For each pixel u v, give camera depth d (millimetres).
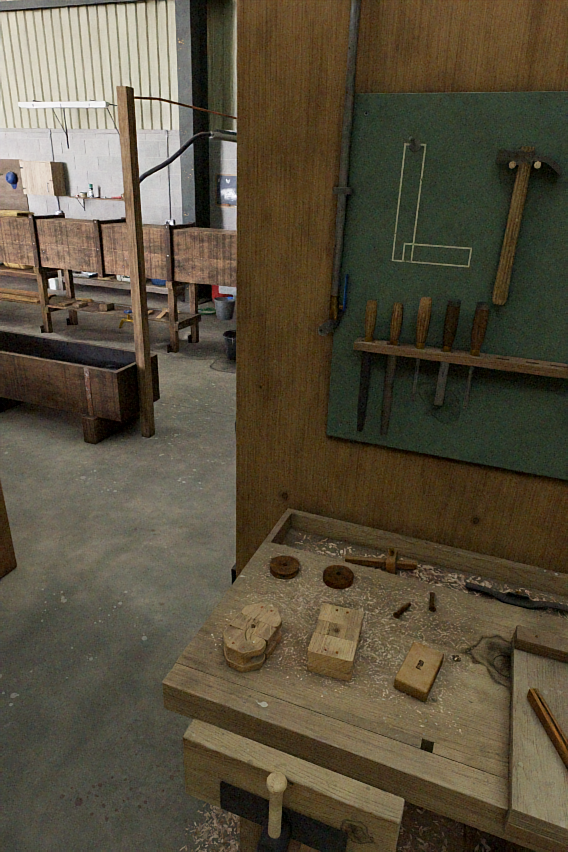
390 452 1600
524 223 1256
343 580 1413
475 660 1213
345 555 1632
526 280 1297
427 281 1376
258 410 1707
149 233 5823
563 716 1050
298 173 1411
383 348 1423
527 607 1442
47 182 8964
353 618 1239
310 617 1315
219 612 1319
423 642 1255
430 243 1342
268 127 1396
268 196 1459
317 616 1319
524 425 1419
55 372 3991
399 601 1376
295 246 1482
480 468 1522
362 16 1240
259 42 1333
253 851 1289
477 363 1353
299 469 1732
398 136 1283
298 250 1483
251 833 1265
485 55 1186
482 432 1464
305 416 1657
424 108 1245
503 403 1418
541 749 987
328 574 1433
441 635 1277
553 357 1336
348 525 1673
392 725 1061
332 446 1661
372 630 1284
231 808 1038
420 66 1235
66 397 4041
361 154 1325
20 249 6491
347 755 1015
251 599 1363
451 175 1274
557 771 950
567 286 1271
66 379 3978
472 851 1388
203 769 1037
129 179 3472
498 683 1159
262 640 1171
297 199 1435
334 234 1434
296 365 1607
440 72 1226
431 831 1471
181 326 6145
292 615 1319
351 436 1605
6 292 7051
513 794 912
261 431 1731
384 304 1434
